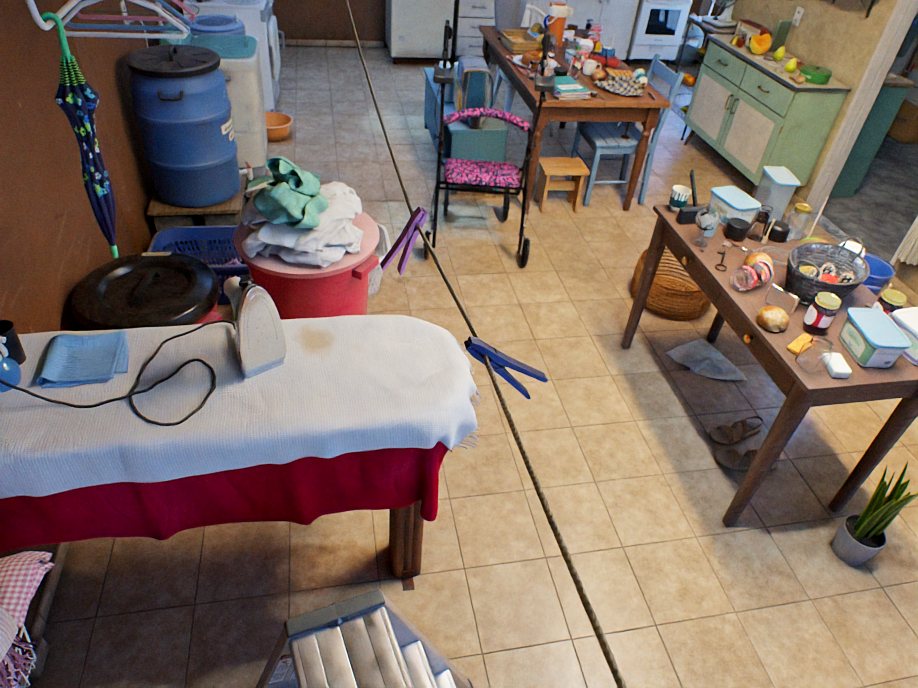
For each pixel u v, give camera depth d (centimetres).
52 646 193.4
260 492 163.3
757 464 223.7
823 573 233.4
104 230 186.8
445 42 313.0
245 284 149.5
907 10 373.2
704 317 350.4
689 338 335.0
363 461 162.3
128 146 317.5
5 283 188.8
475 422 167.1
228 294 157.0
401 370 168.8
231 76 380.8
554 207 434.7
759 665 205.7
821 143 432.8
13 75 201.3
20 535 155.3
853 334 205.6
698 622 215.5
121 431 145.3
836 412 300.1
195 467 149.2
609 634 210.1
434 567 223.8
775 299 223.1
